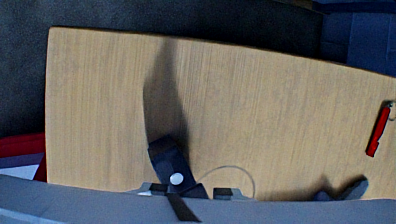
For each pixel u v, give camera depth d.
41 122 1.016
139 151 0.248
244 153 0.277
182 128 0.254
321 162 0.308
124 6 1.002
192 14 1.077
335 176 0.321
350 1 0.980
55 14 0.939
